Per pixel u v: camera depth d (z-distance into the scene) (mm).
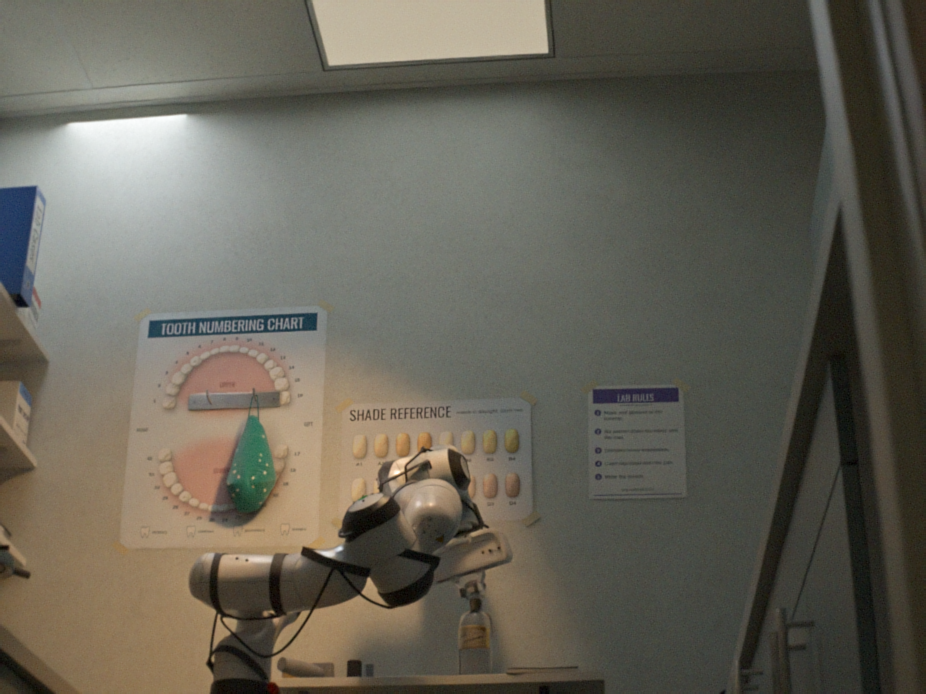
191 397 3765
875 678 1511
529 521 3546
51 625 3533
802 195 3874
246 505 3577
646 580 3460
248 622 3065
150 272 3944
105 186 4080
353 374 3760
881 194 750
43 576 3591
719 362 3686
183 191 4048
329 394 3741
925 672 642
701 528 3503
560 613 3443
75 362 3845
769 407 3622
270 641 3021
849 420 1641
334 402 3730
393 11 3862
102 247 3993
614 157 3974
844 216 793
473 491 3593
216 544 3590
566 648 3405
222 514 3623
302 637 3471
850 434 1633
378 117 4097
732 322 3731
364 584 2913
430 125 4070
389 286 3861
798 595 2008
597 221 3892
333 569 2872
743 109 4007
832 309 1594
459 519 3014
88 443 3739
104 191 4073
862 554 1572
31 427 3773
